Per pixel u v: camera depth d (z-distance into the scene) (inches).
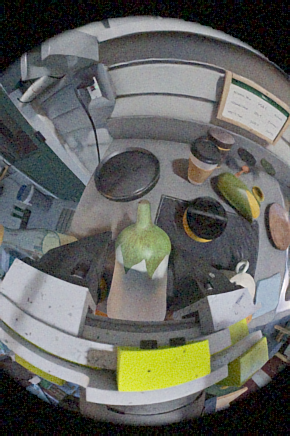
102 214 11.03
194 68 3.35
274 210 8.01
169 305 7.86
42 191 55.45
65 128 13.13
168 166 11.69
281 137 4.43
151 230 3.67
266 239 7.90
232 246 8.50
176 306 2.69
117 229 10.39
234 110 5.67
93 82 5.04
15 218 53.76
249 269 7.52
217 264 8.20
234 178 7.87
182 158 11.83
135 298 3.48
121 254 3.56
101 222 10.80
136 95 8.07
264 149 7.22
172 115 9.75
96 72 4.02
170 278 8.61
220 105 5.89
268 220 8.36
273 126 4.01
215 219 7.45
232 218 9.19
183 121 9.50
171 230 9.72
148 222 3.65
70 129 13.43
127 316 3.48
